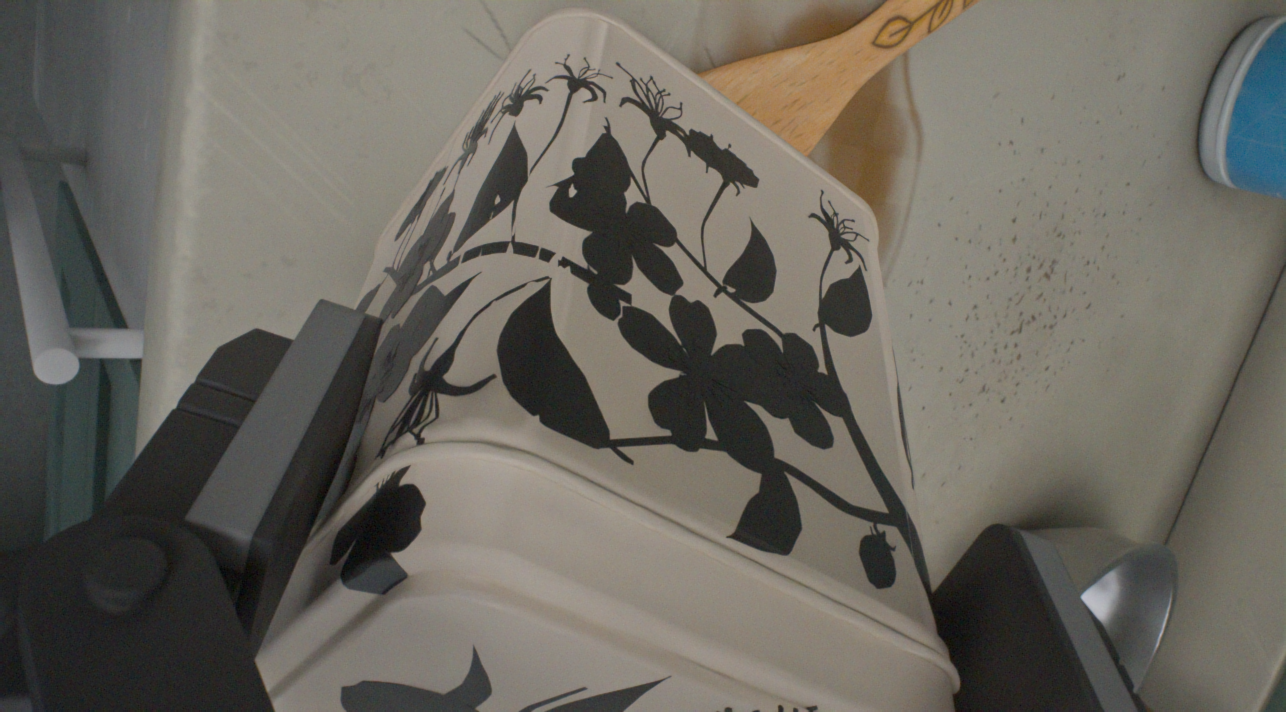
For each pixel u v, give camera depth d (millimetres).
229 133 196
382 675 94
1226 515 584
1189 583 601
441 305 108
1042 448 461
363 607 88
